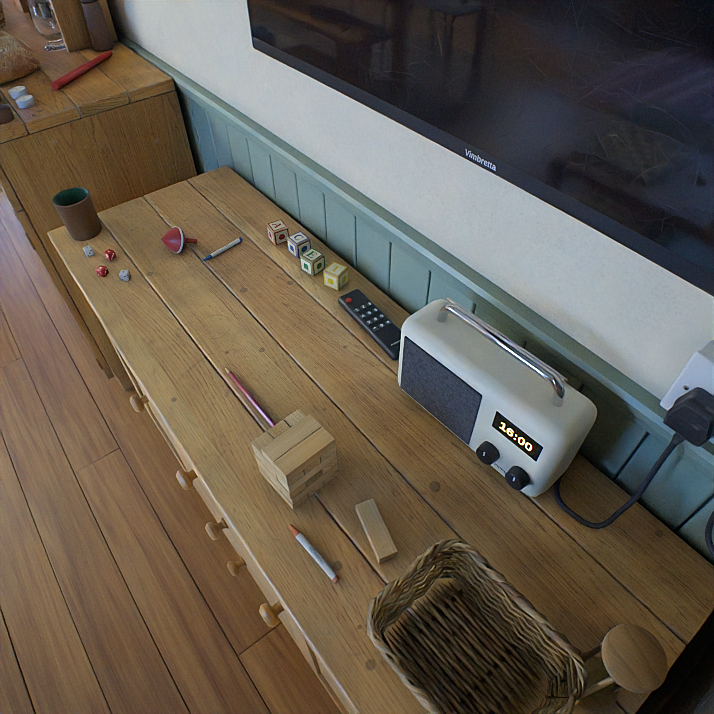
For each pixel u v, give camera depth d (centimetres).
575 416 57.7
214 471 70.5
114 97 118.6
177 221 109.6
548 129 46.3
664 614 57.8
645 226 43.3
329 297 93.5
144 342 86.4
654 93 37.6
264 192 117.9
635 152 41.0
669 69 36.0
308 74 71.6
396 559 62.5
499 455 65.1
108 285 96.1
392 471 70.4
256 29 76.5
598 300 59.7
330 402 78.1
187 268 99.2
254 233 106.5
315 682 117.6
